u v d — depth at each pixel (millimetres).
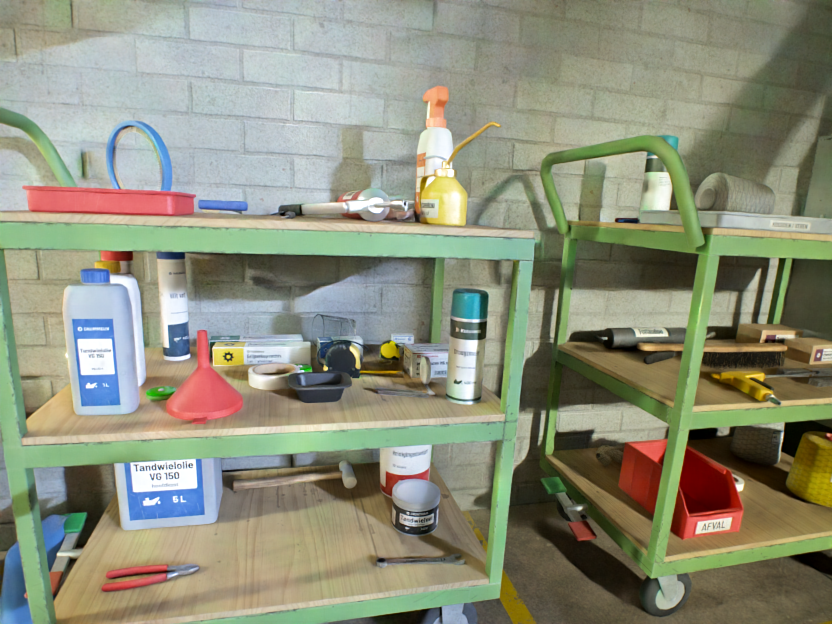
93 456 747
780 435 1449
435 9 1209
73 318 763
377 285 1332
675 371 1206
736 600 1220
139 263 1188
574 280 1462
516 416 899
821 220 983
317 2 1148
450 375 939
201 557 989
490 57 1265
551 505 1608
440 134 1028
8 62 1039
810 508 1256
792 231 979
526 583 1256
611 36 1323
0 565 1216
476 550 1051
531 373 1499
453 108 1273
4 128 1064
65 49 1057
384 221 1022
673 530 1138
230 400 845
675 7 1345
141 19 1077
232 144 1176
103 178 1130
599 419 1594
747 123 1476
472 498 1552
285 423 816
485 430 891
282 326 1300
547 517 1542
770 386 1059
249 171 1198
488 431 893
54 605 847
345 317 1332
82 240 679
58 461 737
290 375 938
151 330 1228
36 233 664
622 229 1137
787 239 937
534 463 1575
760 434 1453
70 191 708
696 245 904
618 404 1598
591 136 1374
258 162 1198
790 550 1140
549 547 1400
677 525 1126
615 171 1414
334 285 1306
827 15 1457
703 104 1429
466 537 1093
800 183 1569
